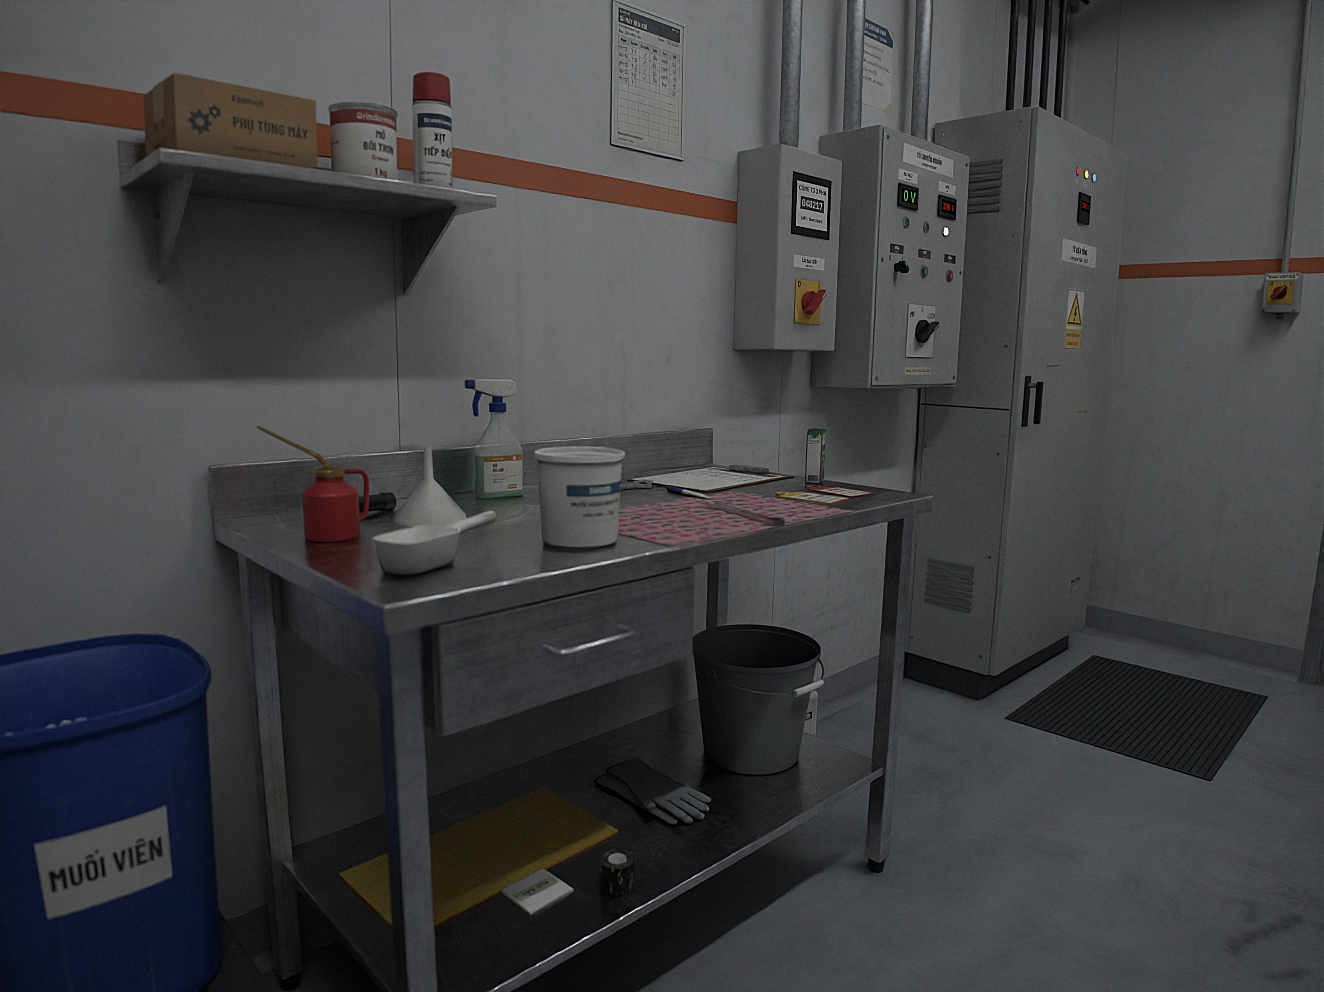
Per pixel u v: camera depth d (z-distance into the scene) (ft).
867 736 8.493
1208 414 10.423
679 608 4.201
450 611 3.293
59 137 3.905
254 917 5.059
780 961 5.278
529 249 5.807
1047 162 8.494
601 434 6.463
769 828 5.259
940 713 9.057
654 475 6.415
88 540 4.224
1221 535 10.453
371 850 4.934
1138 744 8.278
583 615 3.780
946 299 8.408
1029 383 8.760
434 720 3.401
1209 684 9.831
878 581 9.485
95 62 3.958
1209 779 7.568
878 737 6.065
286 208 4.678
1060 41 9.792
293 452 4.891
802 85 7.520
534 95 5.666
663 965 5.231
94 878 3.233
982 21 9.519
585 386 6.297
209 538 4.632
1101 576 11.583
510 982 3.920
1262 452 10.035
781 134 7.145
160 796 3.379
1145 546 11.128
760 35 7.071
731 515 4.920
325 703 5.223
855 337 7.724
